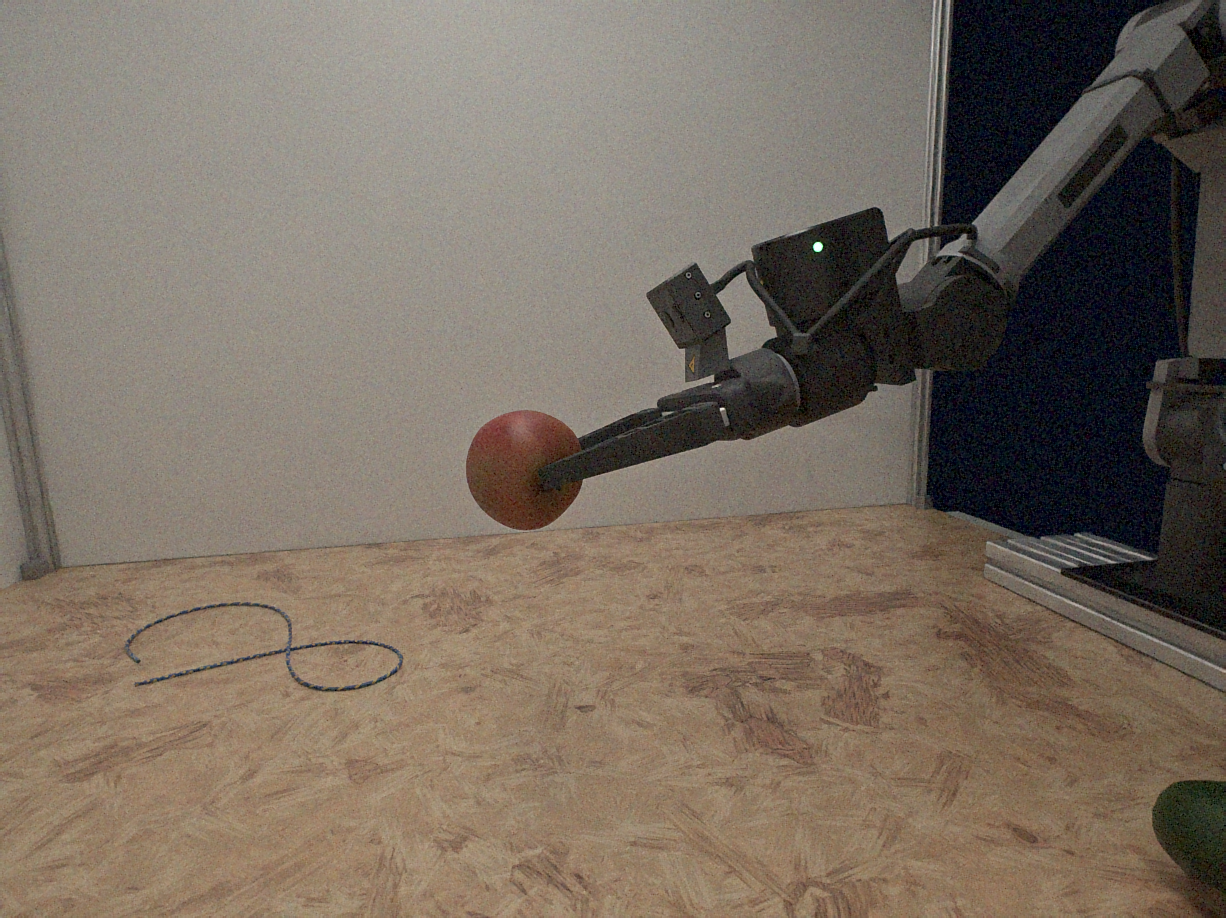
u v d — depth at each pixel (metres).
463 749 0.435
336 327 0.837
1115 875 0.322
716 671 0.527
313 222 0.813
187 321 0.806
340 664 0.556
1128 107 0.430
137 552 0.839
